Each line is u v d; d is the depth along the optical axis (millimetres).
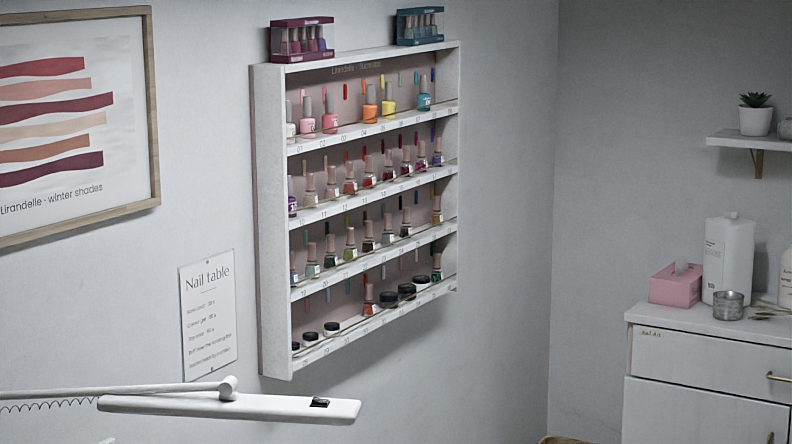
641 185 3318
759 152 3126
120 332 1930
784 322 2935
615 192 3362
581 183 3410
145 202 1920
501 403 3303
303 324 2373
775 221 3146
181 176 2017
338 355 2524
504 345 3276
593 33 3302
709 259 3051
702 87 3175
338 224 2444
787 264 3016
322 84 2335
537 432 3562
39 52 1705
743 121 3021
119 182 1877
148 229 1960
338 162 2417
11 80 1667
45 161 1738
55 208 1766
